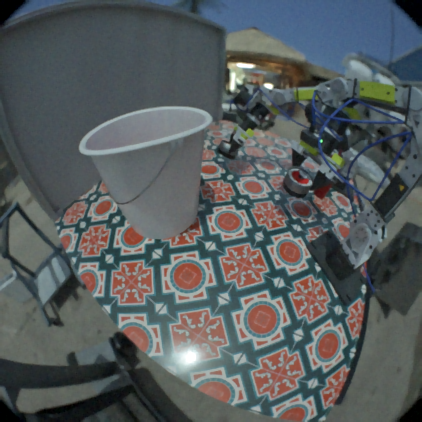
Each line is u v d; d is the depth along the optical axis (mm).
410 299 453
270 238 407
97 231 400
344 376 135
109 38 252
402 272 620
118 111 492
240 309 286
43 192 355
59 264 935
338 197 543
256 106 462
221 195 515
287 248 385
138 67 434
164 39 417
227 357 218
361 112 2276
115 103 460
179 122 377
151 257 360
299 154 376
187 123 367
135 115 348
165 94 633
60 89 247
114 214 447
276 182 578
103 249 362
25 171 249
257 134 935
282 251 379
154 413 371
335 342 205
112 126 316
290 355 209
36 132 251
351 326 220
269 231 422
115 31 245
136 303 282
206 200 497
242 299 301
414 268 493
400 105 86
